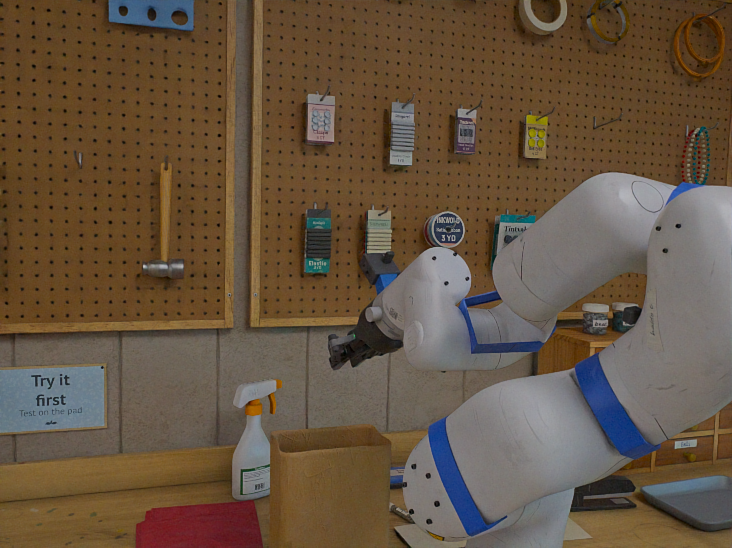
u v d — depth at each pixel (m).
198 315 1.298
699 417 0.471
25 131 1.176
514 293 0.620
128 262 1.249
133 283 1.255
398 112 1.359
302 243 1.353
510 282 0.620
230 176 1.293
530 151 1.472
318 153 1.349
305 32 1.321
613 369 0.499
